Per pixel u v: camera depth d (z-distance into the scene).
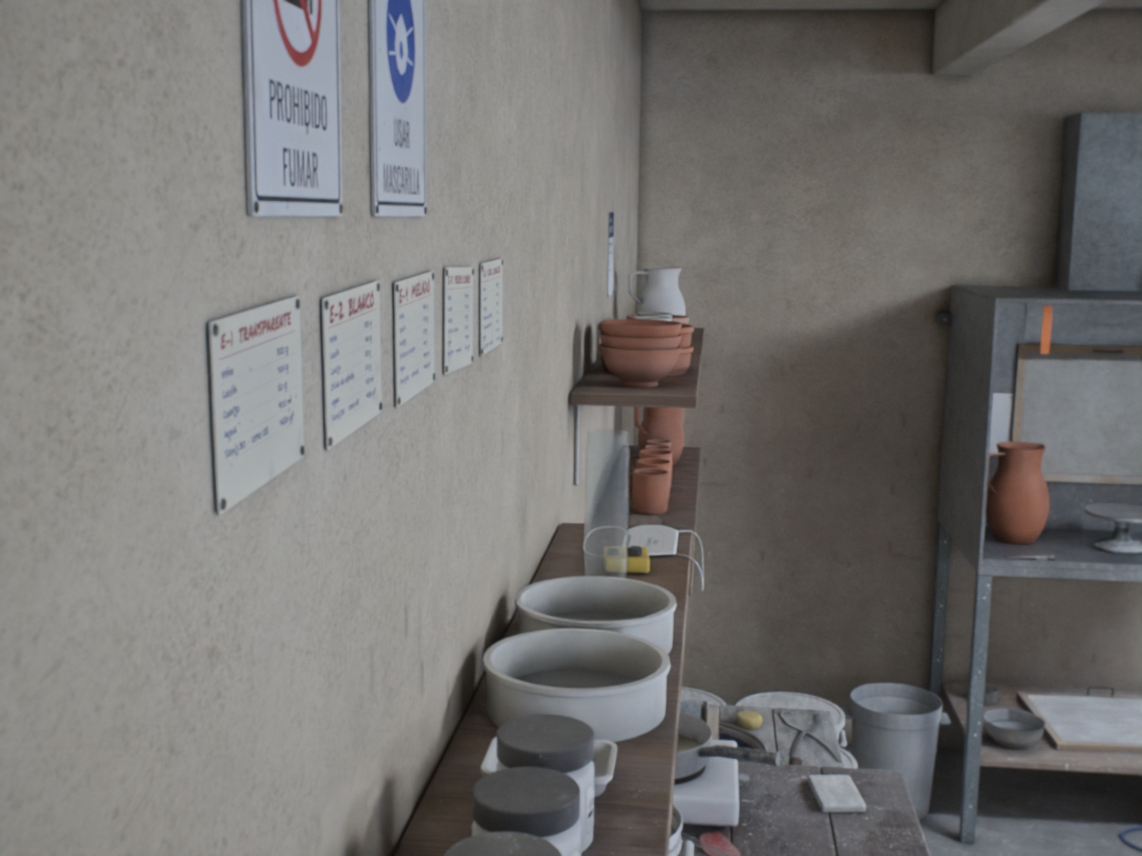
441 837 1.156
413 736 1.209
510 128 1.667
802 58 4.290
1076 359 4.114
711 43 4.315
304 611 0.869
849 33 4.262
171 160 0.636
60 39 0.526
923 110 4.274
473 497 1.482
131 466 0.602
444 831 1.168
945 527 4.311
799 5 4.179
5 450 0.494
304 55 0.822
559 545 2.181
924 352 4.396
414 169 1.130
